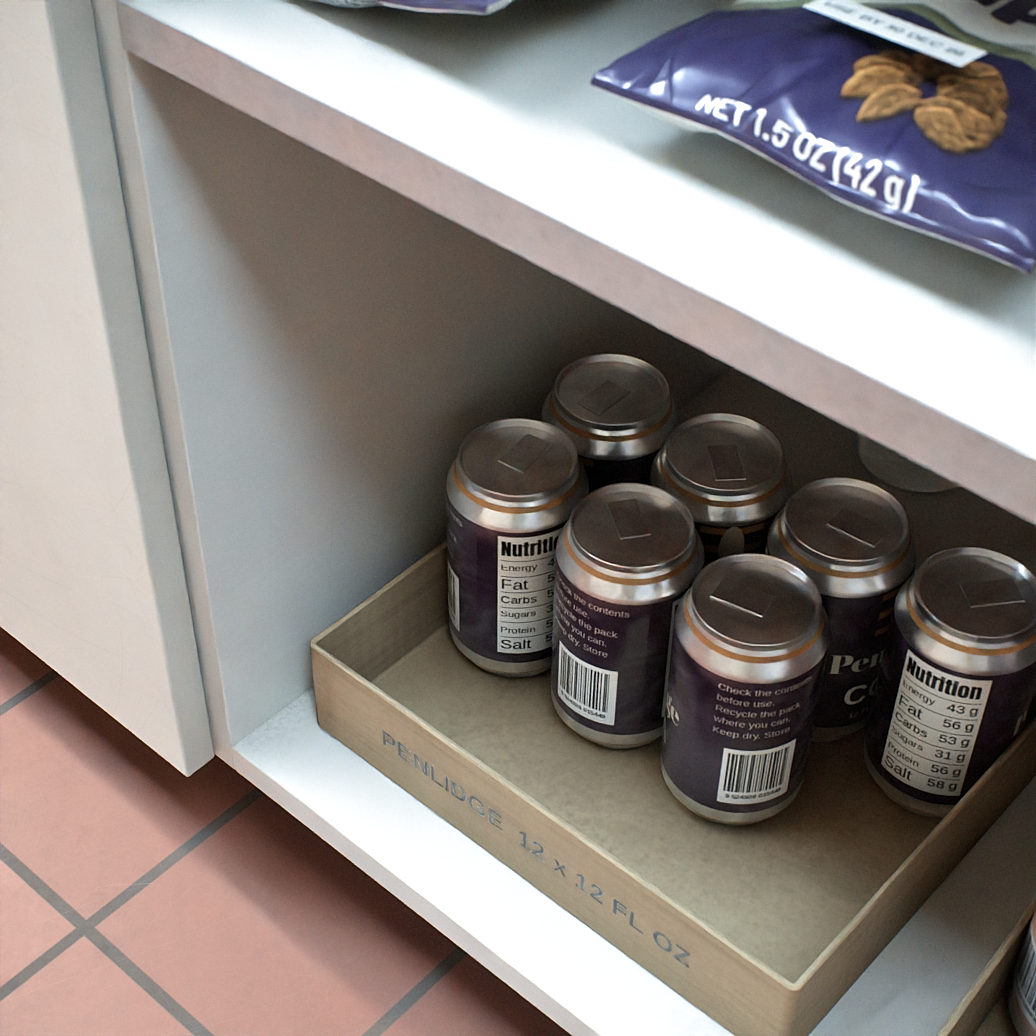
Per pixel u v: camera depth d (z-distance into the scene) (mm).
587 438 836
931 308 467
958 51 470
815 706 772
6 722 1013
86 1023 873
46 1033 869
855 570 769
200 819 964
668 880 792
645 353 977
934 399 439
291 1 587
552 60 560
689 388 1037
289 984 890
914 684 761
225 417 731
